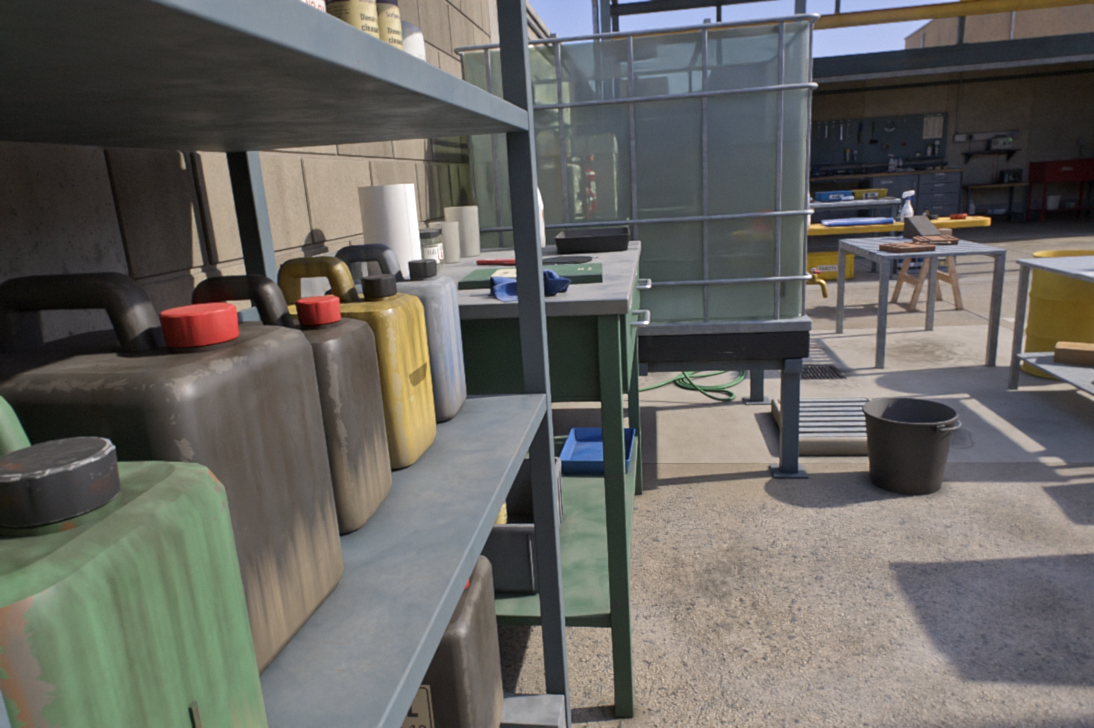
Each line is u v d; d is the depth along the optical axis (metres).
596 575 1.671
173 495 0.373
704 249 2.511
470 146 2.595
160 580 0.349
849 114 11.634
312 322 0.754
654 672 1.673
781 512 2.405
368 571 0.697
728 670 1.665
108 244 1.037
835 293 6.354
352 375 0.755
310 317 0.753
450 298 1.119
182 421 0.472
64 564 0.305
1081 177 10.850
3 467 0.329
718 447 3.001
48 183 0.938
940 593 1.909
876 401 2.635
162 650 0.349
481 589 1.201
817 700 1.556
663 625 1.844
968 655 1.668
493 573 1.605
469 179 3.055
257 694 0.435
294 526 0.590
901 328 4.893
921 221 4.517
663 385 3.928
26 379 0.490
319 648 0.584
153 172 1.136
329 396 0.729
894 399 2.645
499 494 0.871
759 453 2.912
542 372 1.236
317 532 0.625
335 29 0.451
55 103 0.543
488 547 1.591
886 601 1.888
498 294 1.391
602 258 1.963
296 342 0.601
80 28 0.322
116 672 0.319
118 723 0.319
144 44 0.361
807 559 2.110
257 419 0.542
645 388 3.844
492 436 1.047
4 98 0.506
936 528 2.242
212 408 0.492
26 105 0.545
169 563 0.356
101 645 0.310
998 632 1.742
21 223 0.897
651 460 2.909
